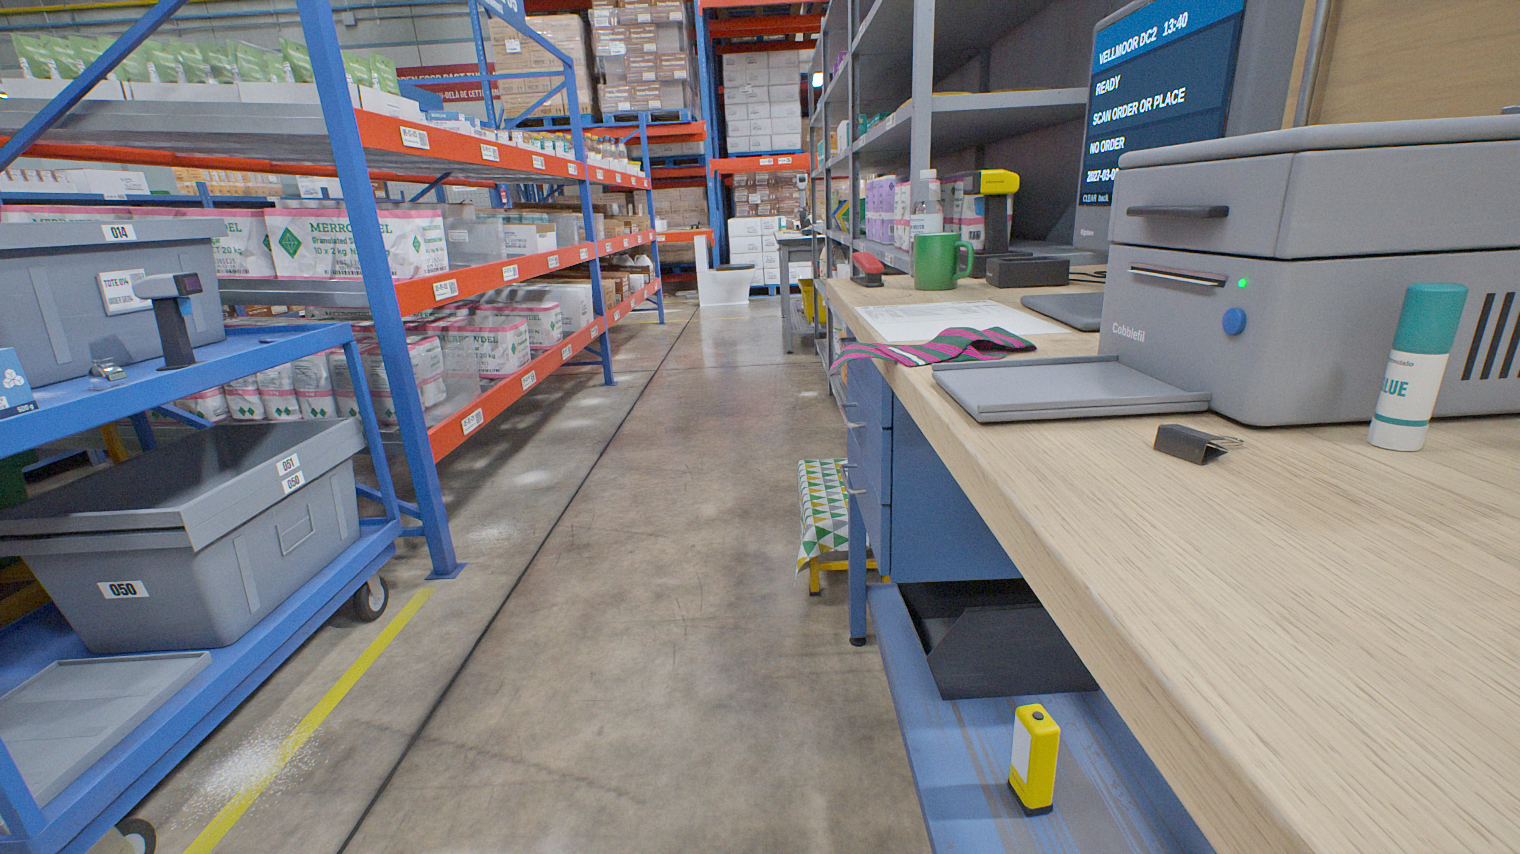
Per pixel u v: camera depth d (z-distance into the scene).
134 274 1.437
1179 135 0.714
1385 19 0.867
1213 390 0.462
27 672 1.366
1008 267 1.137
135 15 9.531
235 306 4.277
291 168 3.553
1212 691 0.216
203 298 1.625
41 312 1.253
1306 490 0.351
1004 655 1.235
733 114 8.832
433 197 10.322
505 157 2.745
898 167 3.763
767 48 9.520
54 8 9.438
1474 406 0.426
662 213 9.259
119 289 1.404
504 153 2.736
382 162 3.264
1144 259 0.536
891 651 1.412
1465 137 0.375
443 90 9.827
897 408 0.994
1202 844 0.964
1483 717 0.200
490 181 5.679
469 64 9.713
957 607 1.500
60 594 1.345
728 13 8.210
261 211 2.016
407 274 2.043
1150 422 0.464
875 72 2.671
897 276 1.423
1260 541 0.304
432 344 2.346
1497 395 0.424
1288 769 0.186
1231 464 0.388
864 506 1.250
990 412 0.467
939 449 0.516
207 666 1.354
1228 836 0.194
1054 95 1.386
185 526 1.268
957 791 1.071
